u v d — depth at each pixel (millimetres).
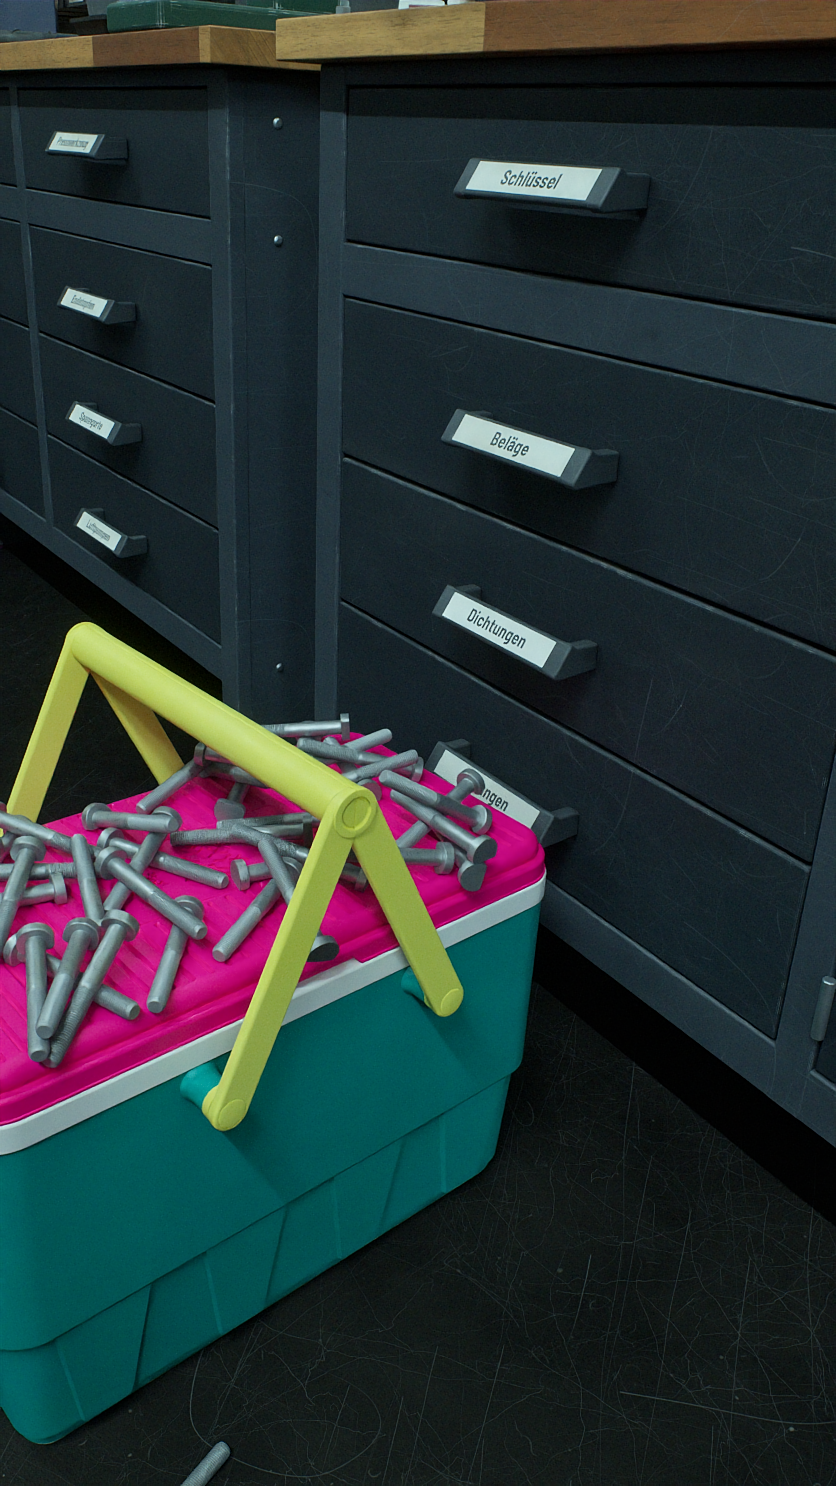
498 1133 1007
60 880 789
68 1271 724
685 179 749
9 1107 654
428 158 945
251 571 1378
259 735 746
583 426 867
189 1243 786
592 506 876
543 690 966
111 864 790
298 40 997
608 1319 903
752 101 699
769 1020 840
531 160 854
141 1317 786
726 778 825
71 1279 728
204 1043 727
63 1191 698
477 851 821
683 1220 989
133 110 1337
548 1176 1025
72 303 1495
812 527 726
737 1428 830
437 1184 971
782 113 685
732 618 792
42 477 1830
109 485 1621
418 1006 853
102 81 1383
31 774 906
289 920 692
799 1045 820
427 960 784
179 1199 765
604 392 843
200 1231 789
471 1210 989
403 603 1103
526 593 958
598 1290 925
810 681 751
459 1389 847
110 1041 690
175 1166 751
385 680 1156
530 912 901
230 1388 840
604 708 911
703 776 842
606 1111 1097
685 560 814
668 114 749
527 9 783
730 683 805
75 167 1496
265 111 1195
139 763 1656
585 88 801
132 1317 780
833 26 615
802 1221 993
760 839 816
